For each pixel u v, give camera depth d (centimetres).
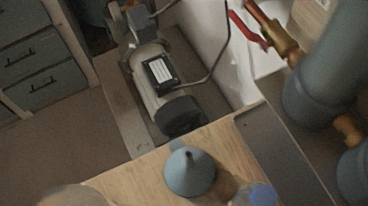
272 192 34.2
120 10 85.5
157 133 102.8
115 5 84.6
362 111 41.6
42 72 127.4
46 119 152.1
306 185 52.0
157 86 86.3
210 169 52.4
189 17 109.5
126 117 107.2
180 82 88.2
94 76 151.8
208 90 111.6
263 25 44.9
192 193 50.9
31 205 128.7
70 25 117.4
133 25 80.1
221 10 80.0
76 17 181.0
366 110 40.7
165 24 152.0
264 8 59.3
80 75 142.3
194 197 52.1
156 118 90.3
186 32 122.1
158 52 99.6
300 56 41.0
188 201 51.9
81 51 131.7
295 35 50.8
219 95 110.4
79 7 137.4
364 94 39.8
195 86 112.7
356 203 33.4
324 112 35.6
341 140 40.3
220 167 55.0
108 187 53.7
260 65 72.6
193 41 118.3
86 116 152.2
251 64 77.3
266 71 70.9
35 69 123.0
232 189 52.8
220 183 53.4
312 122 38.9
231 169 54.7
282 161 54.7
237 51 82.2
